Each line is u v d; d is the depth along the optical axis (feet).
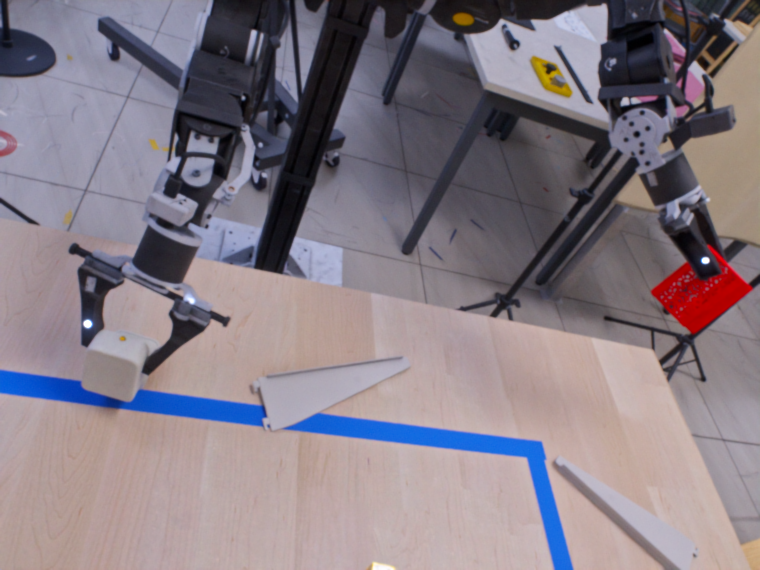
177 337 2.022
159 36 8.829
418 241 7.717
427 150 9.367
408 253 7.401
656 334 8.247
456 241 8.014
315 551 2.030
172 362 2.319
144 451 2.049
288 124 7.906
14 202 5.815
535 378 2.988
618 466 2.789
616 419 2.999
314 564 1.999
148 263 1.914
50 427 1.986
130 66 8.047
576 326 7.712
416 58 11.621
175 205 1.707
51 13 8.242
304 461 2.240
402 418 2.534
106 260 1.975
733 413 7.681
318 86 3.015
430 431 2.540
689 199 2.218
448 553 2.197
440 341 2.923
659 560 2.498
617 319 7.878
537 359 3.088
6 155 6.183
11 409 1.978
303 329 2.666
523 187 9.678
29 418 1.980
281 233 3.713
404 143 9.259
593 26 8.402
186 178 1.842
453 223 8.273
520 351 3.082
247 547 1.959
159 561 1.836
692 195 2.237
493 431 2.663
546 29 7.454
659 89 2.236
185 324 2.014
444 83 11.297
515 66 6.151
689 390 7.668
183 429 2.153
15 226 2.477
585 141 11.873
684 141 2.200
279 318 2.659
